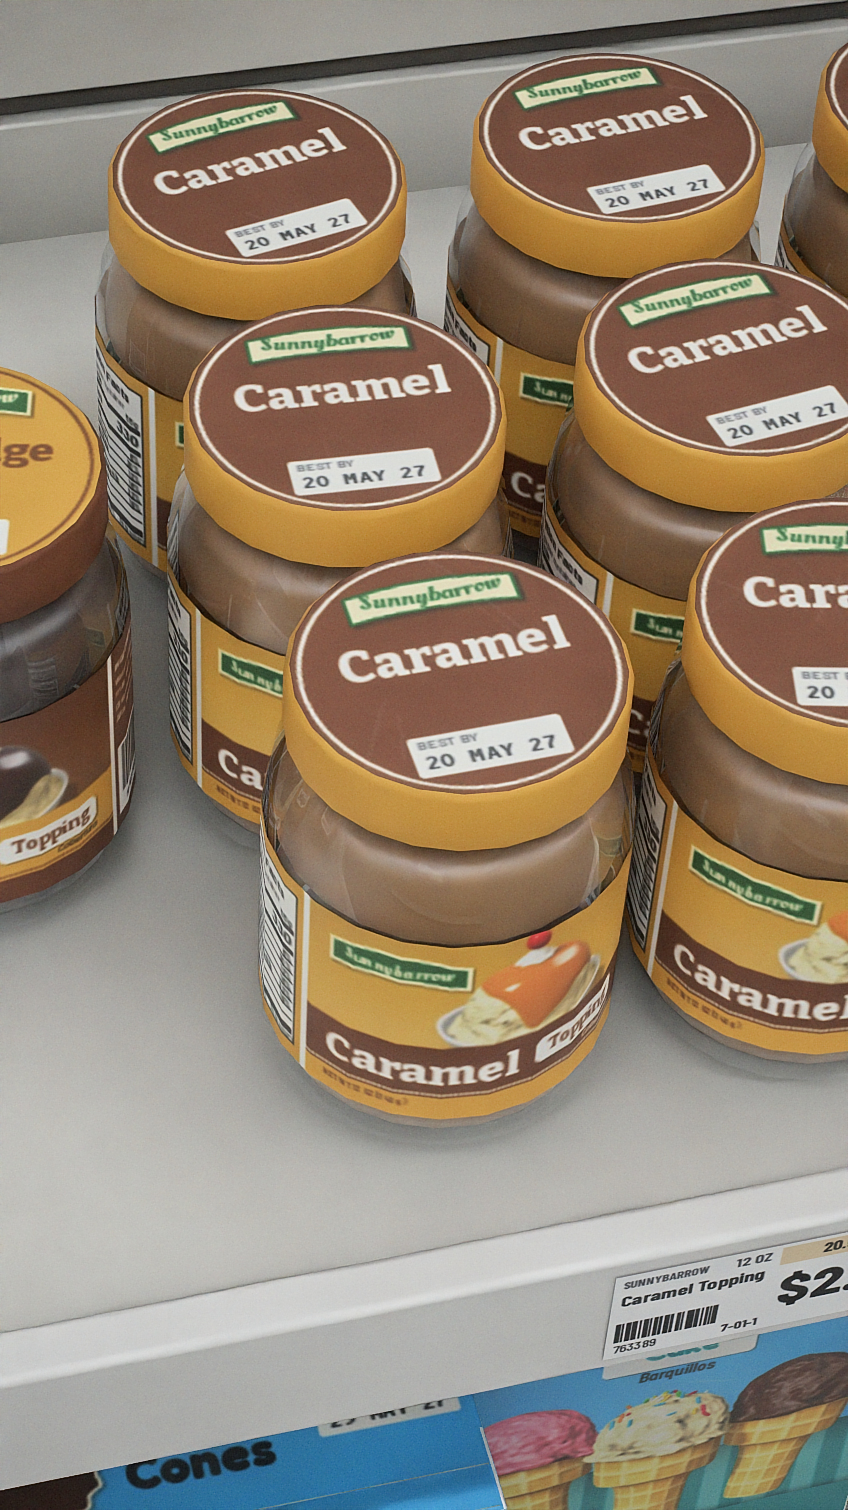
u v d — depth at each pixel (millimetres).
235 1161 633
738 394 639
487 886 580
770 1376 886
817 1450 928
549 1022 613
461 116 835
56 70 792
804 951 616
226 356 639
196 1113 641
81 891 679
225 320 680
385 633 588
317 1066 627
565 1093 640
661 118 701
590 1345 637
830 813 594
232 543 633
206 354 678
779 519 614
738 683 584
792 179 738
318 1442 755
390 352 643
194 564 643
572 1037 624
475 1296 612
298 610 630
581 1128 643
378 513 610
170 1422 617
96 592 627
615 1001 665
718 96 707
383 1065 615
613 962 629
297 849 590
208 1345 601
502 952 588
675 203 680
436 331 647
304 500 611
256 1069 649
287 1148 636
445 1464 753
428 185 849
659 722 645
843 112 705
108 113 806
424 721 574
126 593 640
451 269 717
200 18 792
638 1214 624
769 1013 632
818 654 590
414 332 647
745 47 843
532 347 703
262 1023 657
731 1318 643
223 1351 603
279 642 636
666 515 642
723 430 631
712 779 604
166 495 708
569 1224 622
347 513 610
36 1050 650
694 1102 648
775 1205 627
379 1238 622
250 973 666
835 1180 632
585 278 695
